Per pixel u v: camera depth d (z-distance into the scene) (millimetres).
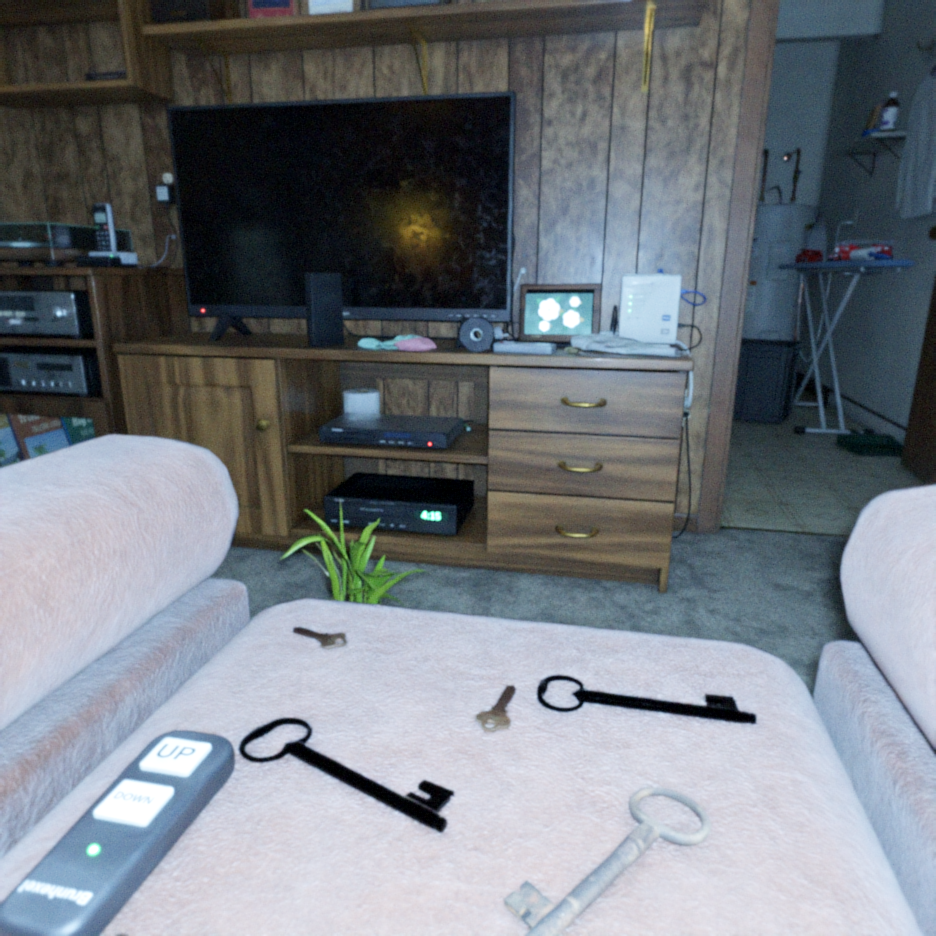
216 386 1804
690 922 315
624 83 1844
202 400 1819
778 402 3683
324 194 1820
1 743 424
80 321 1892
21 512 434
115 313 1901
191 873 339
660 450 1611
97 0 1917
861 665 515
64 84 1957
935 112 2954
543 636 563
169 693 540
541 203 1968
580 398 1616
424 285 1832
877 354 3589
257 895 327
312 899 325
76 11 1999
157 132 2136
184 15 1831
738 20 1754
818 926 313
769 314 4516
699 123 1834
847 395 3997
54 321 1867
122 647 533
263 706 470
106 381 1886
